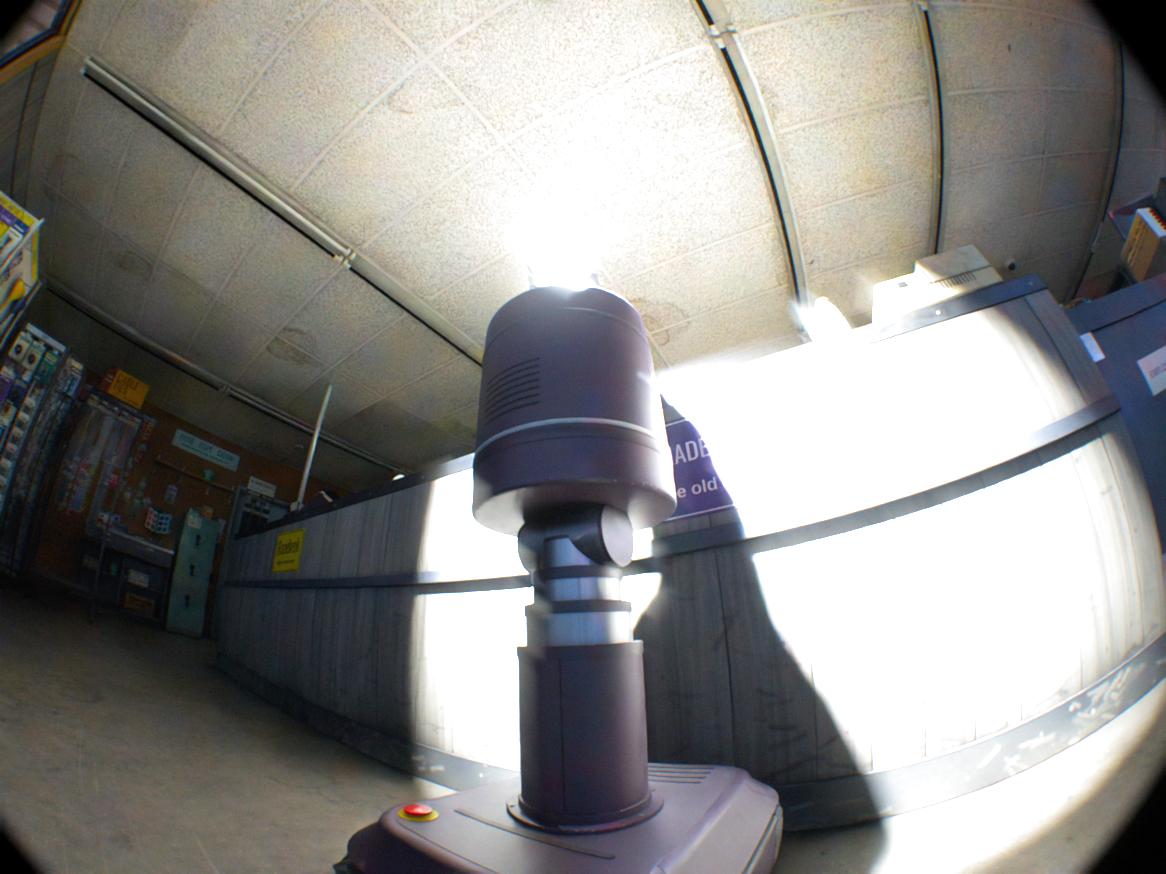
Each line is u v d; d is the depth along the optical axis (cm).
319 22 98.7
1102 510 30.2
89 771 20.5
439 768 82.5
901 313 75.1
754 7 101.6
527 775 37.4
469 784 76.5
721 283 264.3
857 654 52.7
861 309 276.9
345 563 139.7
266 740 85.1
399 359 328.2
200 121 121.8
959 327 60.9
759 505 74.1
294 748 85.8
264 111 132.0
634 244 237.4
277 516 489.9
